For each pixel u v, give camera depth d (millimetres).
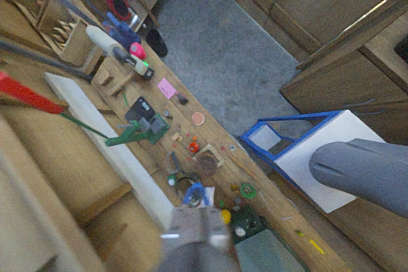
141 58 573
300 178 449
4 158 164
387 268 413
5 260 129
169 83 551
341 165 341
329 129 410
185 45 1396
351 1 619
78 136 440
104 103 693
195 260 67
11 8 647
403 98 507
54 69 578
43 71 521
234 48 1269
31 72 474
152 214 427
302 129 1196
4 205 151
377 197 269
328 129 410
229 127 1376
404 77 466
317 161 405
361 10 614
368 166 292
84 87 656
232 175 528
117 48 327
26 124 347
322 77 724
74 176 348
